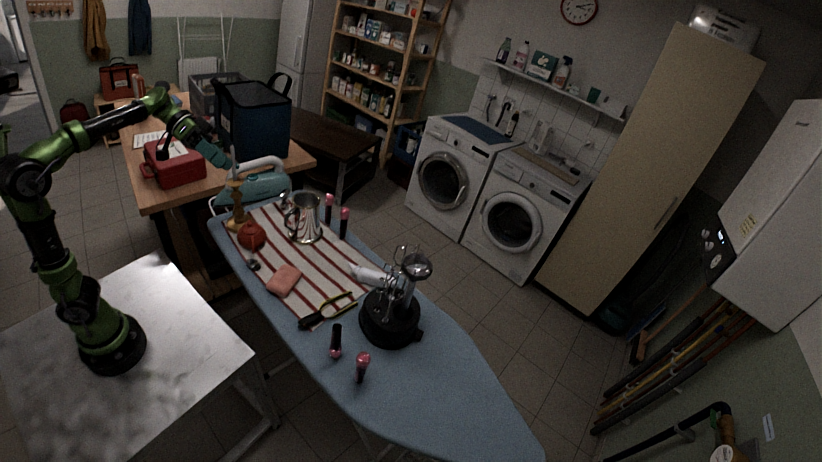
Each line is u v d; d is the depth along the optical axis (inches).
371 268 34.94
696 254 70.66
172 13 88.57
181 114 21.60
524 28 86.81
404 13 100.83
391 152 129.56
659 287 84.18
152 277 30.67
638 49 69.41
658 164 58.64
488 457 20.83
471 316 76.28
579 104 84.54
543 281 86.11
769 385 24.38
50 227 14.35
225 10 103.73
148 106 20.04
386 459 44.27
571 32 78.84
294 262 32.36
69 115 72.92
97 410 17.82
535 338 74.92
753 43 43.60
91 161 78.18
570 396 62.36
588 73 80.15
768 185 29.38
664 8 61.45
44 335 19.92
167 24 89.43
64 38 64.32
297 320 26.88
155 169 34.65
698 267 64.93
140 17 77.45
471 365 27.94
